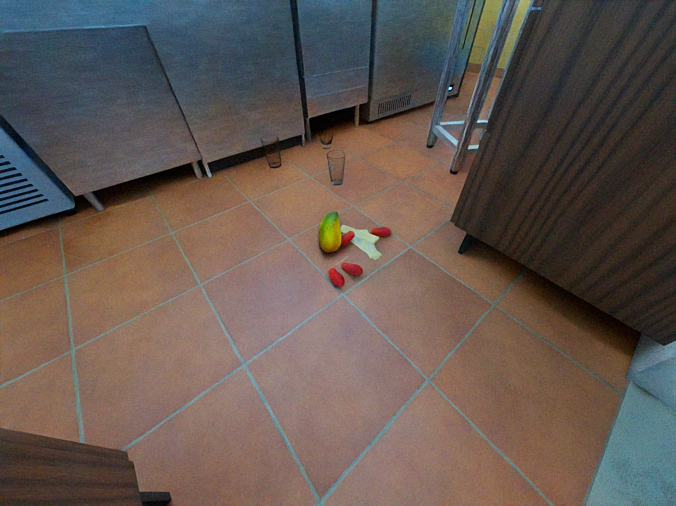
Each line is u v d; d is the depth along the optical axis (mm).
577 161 561
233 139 1247
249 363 657
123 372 639
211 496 485
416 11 1524
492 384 627
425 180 1294
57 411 579
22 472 276
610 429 565
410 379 634
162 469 511
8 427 558
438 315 759
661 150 464
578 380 635
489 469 516
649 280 562
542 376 641
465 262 907
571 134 547
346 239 936
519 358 672
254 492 489
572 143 553
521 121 604
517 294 814
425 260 912
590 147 534
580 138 539
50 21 680
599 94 489
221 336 707
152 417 573
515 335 717
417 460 525
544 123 573
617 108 480
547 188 628
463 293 814
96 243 958
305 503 479
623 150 500
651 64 429
